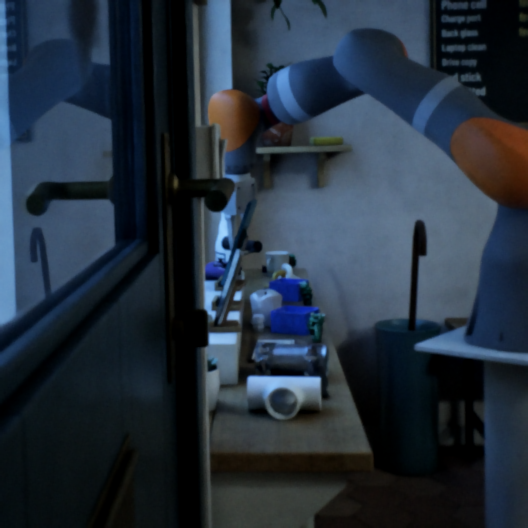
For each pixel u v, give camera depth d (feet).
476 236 10.470
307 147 9.936
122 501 1.739
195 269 3.065
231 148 7.772
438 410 9.992
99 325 1.636
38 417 1.176
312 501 4.315
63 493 1.312
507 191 6.180
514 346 6.221
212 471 4.284
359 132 10.503
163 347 2.660
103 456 1.643
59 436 1.294
